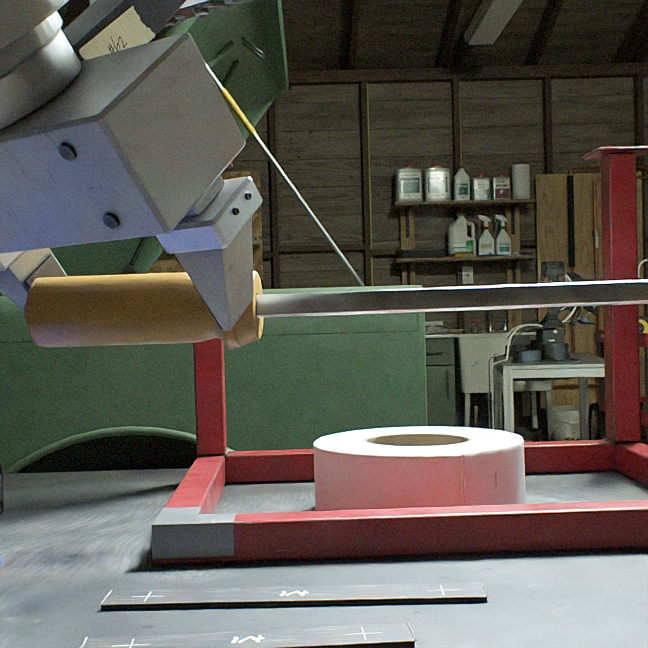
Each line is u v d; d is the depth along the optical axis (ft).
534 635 1.475
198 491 2.282
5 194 1.140
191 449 8.090
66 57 1.128
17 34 1.019
